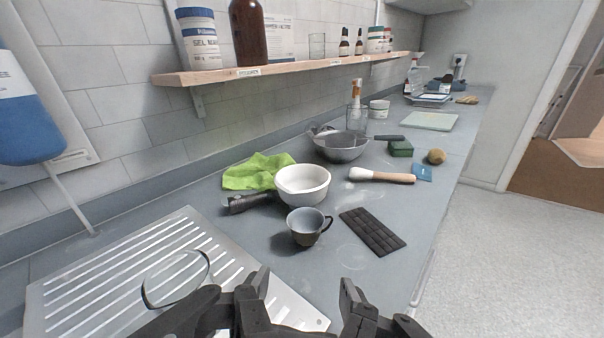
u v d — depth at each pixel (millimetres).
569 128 2835
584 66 2472
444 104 1258
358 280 334
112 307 317
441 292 1197
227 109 675
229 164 727
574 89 2570
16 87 308
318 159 732
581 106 2697
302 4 783
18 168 383
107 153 483
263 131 813
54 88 388
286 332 93
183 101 572
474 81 1771
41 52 376
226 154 707
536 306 1102
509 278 1241
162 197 585
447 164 641
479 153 1942
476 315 1084
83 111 436
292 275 349
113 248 419
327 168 670
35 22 363
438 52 1849
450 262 1358
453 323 1059
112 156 491
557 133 2829
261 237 428
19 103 311
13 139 313
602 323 1018
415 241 394
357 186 568
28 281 374
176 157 599
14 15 337
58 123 404
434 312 1109
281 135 879
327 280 337
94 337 283
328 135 724
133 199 539
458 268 1318
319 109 1044
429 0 1246
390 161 683
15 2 343
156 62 504
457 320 1070
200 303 105
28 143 325
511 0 1481
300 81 888
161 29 493
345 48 854
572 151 2556
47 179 424
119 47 449
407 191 533
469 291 1191
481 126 1857
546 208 1731
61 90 406
